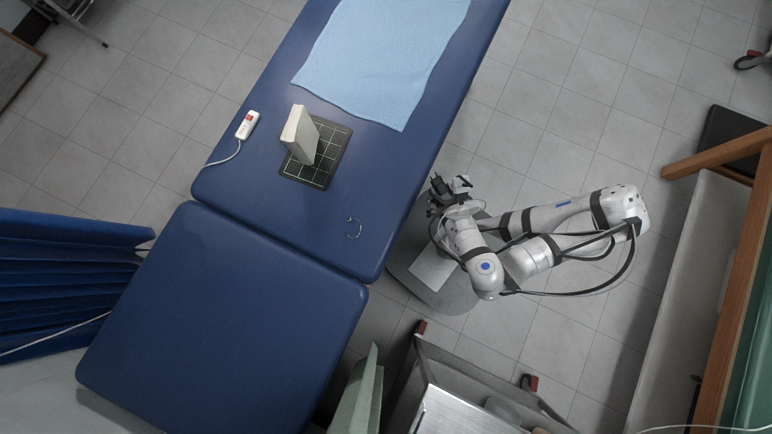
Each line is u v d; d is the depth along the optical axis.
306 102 1.004
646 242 1.532
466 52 1.042
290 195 0.941
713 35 1.767
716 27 1.777
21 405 0.780
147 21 1.784
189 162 1.614
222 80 1.709
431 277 1.195
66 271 0.915
